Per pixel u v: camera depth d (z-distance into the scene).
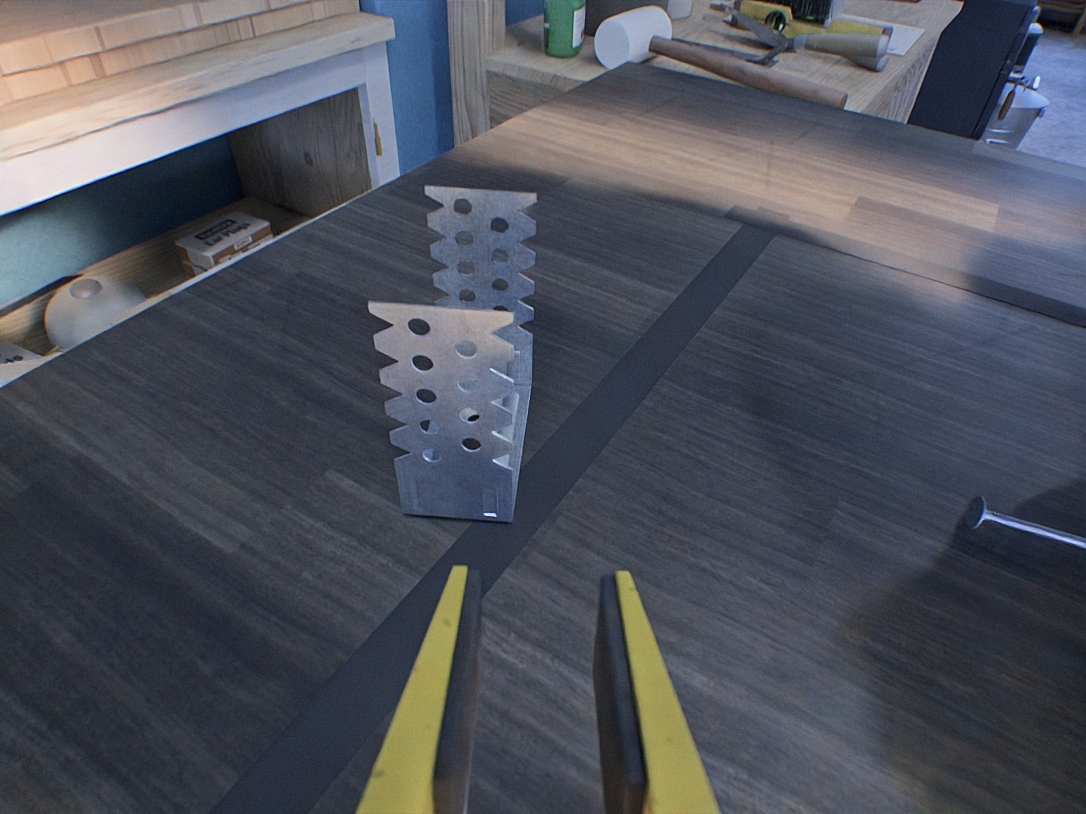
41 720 0.155
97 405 0.232
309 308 0.279
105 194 1.062
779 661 0.174
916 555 0.200
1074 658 0.177
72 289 0.891
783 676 0.171
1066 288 0.318
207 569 0.187
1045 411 0.251
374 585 0.185
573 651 0.174
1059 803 0.151
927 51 1.372
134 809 0.142
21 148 0.589
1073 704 0.168
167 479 0.209
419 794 0.058
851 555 0.199
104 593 0.180
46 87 0.635
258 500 0.205
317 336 0.265
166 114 0.704
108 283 0.922
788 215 0.358
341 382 0.246
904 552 0.201
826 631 0.181
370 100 0.929
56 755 0.149
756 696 0.167
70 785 0.145
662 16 0.904
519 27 1.039
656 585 0.189
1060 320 0.297
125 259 1.071
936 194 0.388
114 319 0.743
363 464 0.217
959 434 0.240
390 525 0.200
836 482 0.220
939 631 0.182
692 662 0.173
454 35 0.940
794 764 0.155
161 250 1.095
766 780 0.153
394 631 0.175
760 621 0.182
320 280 0.294
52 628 0.172
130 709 0.158
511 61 0.909
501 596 0.185
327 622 0.177
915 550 0.201
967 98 1.979
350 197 1.107
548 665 0.171
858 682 0.170
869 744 0.159
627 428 0.235
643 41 0.875
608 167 0.393
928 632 0.182
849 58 0.959
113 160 0.678
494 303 0.223
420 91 1.008
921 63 1.366
